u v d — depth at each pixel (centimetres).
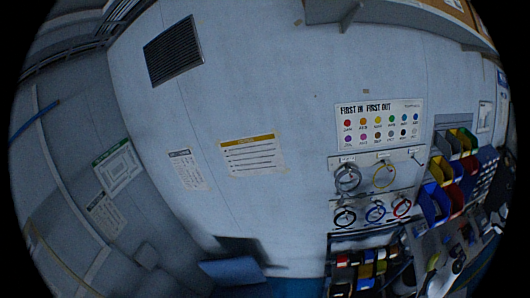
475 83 25.9
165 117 81.9
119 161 85.8
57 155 38.2
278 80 62.2
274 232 107.9
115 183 80.2
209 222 119.9
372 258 73.1
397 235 80.9
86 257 40.7
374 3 21.8
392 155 63.2
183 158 92.6
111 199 74.6
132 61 68.6
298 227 100.4
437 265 38.8
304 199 87.7
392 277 69.2
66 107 43.7
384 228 83.1
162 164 100.6
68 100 44.4
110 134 80.1
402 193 70.7
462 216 48.4
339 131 65.9
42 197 22.0
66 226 35.1
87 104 60.2
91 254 45.6
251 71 62.5
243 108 70.8
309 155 74.7
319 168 76.7
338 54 51.8
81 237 43.5
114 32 53.5
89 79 58.3
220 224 117.4
